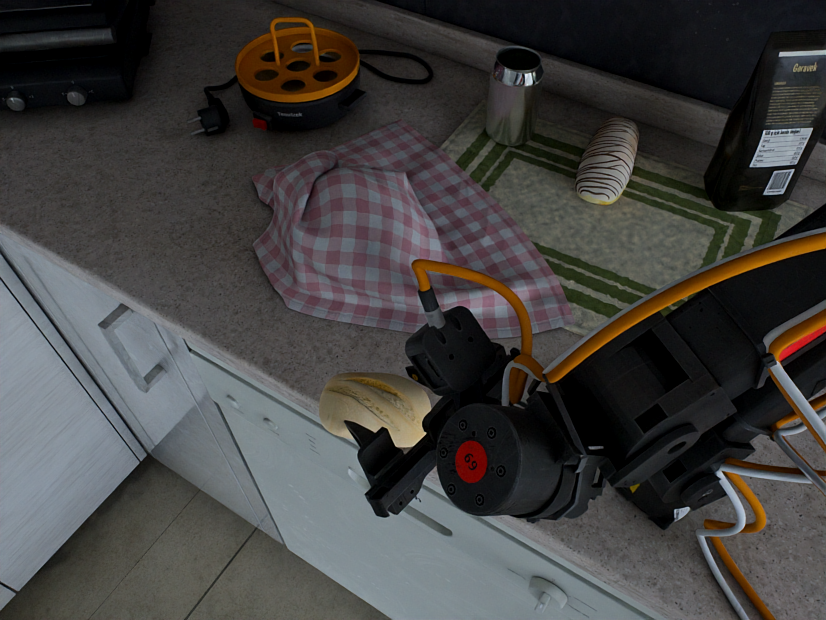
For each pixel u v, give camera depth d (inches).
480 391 17.66
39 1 36.02
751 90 27.69
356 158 34.21
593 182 31.50
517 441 14.17
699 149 35.05
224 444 41.44
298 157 34.91
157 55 41.13
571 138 35.45
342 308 28.54
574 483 15.45
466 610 36.73
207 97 36.94
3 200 33.03
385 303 28.52
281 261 29.69
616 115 36.94
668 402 14.49
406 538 33.54
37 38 32.80
